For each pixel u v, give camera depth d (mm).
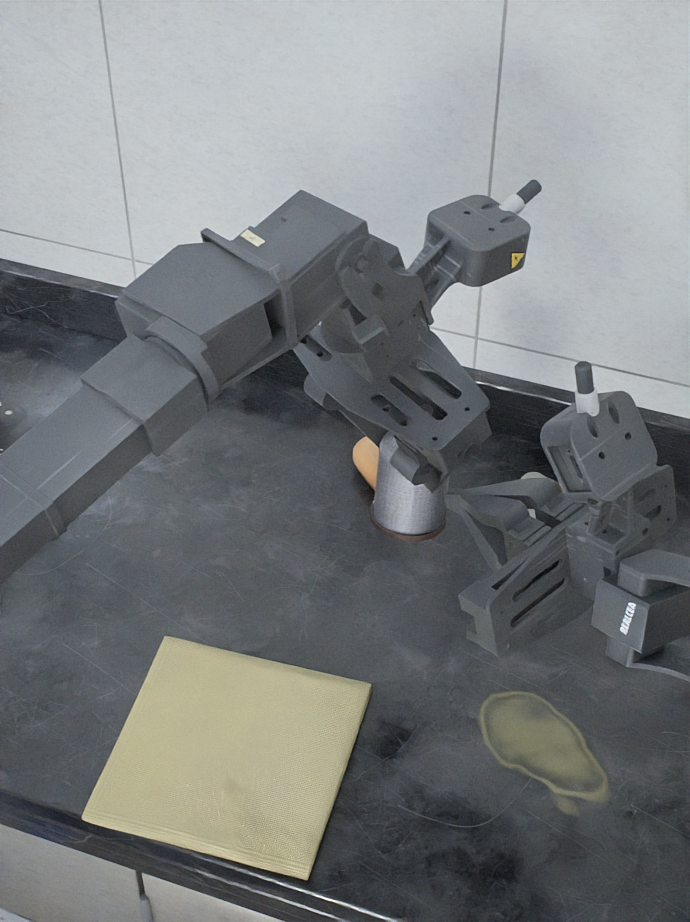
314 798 882
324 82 989
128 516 1069
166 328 644
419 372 789
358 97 988
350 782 901
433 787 899
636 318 1033
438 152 996
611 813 886
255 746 910
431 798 893
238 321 657
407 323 763
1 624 993
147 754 905
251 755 905
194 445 1126
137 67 1036
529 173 982
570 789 898
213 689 943
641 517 740
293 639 985
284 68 993
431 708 943
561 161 966
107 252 1174
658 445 1087
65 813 887
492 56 931
